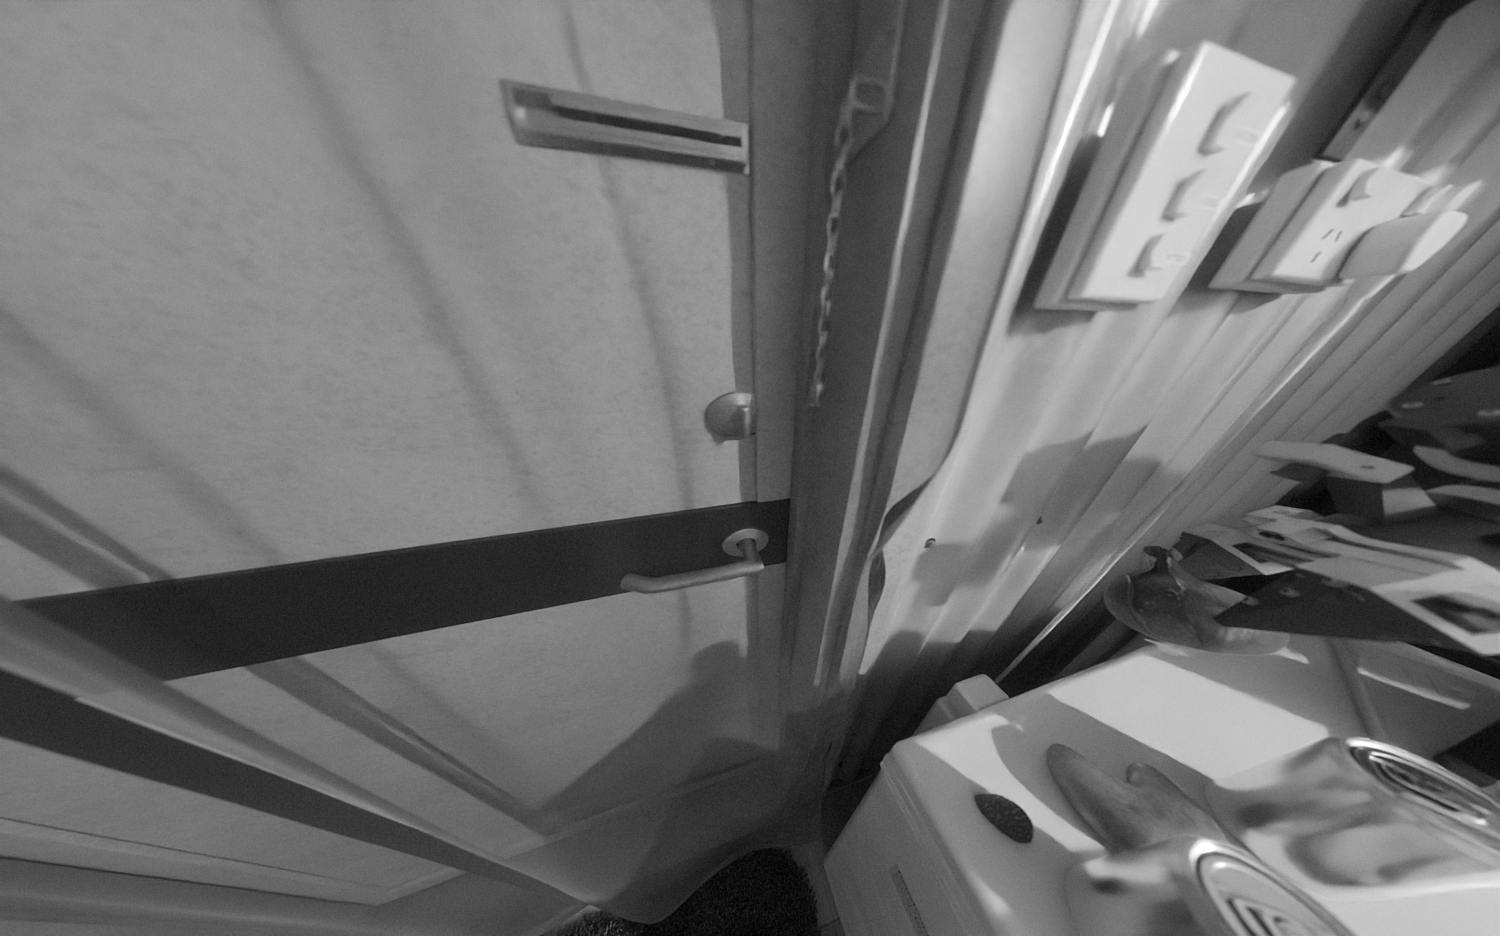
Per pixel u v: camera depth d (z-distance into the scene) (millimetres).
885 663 434
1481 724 271
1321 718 287
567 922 539
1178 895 138
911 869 274
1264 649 195
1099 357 229
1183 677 324
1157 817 206
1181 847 148
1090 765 238
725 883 571
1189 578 230
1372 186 163
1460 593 138
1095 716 290
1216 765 255
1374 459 175
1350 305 200
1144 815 207
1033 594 440
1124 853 171
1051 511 335
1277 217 178
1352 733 276
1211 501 418
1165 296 204
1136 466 323
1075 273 159
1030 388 219
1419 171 216
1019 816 217
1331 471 189
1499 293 338
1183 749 266
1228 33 134
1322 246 183
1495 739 255
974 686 326
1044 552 361
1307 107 176
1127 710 295
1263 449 211
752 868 588
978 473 260
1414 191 180
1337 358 321
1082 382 239
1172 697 306
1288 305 242
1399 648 353
